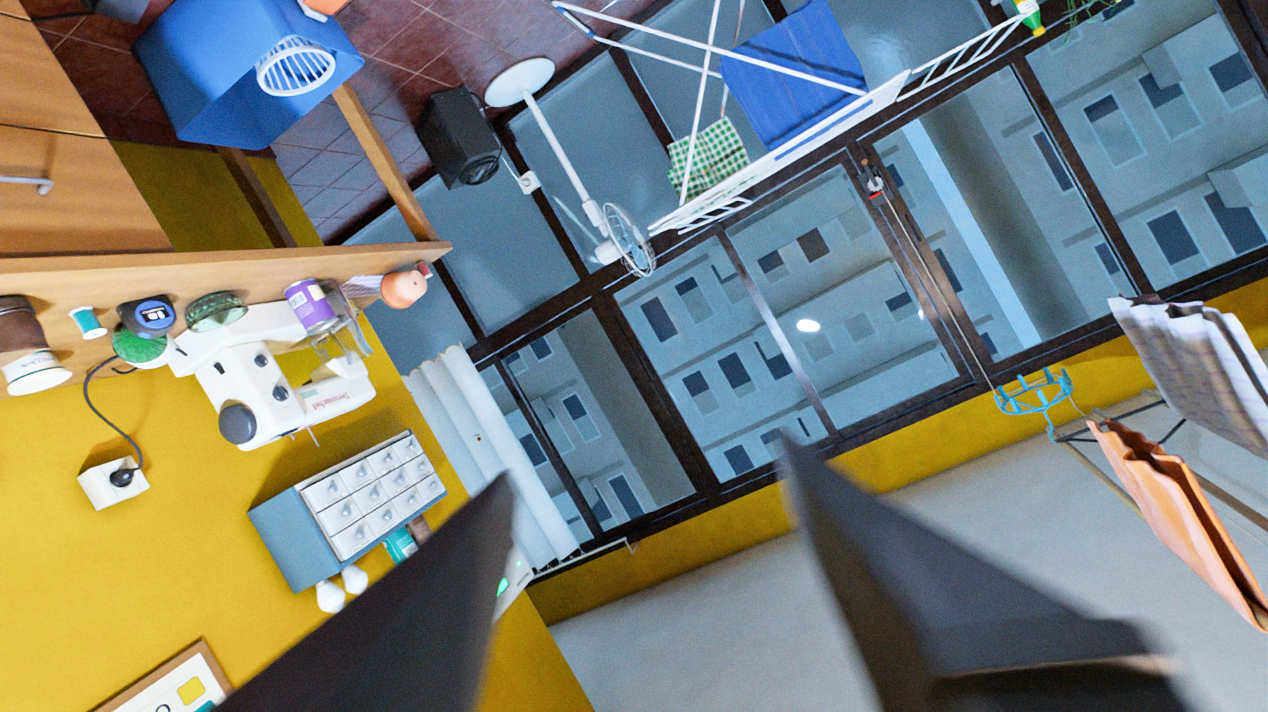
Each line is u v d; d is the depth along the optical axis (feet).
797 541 9.812
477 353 11.207
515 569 7.277
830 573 0.428
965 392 9.207
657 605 10.271
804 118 7.696
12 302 3.009
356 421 6.709
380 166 6.093
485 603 0.471
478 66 8.473
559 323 10.886
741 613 8.631
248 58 4.988
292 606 5.210
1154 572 5.617
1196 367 4.952
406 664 0.374
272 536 5.214
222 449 5.338
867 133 8.954
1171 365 5.373
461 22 7.352
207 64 5.112
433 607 0.406
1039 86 8.332
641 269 10.216
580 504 11.273
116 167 3.635
